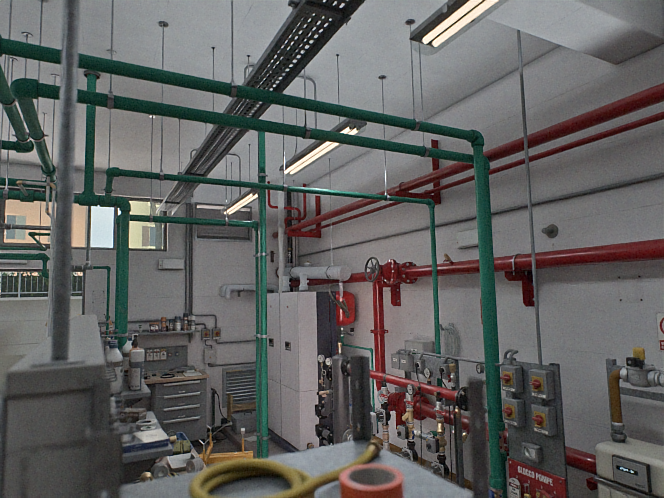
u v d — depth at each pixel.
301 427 4.994
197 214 6.639
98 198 3.369
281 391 5.487
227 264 6.727
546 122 3.308
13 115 2.472
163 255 6.323
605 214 2.909
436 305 3.629
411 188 4.025
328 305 5.290
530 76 3.441
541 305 3.310
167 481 0.875
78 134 4.697
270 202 7.137
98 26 2.865
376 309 4.902
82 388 0.862
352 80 3.661
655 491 2.141
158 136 4.807
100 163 5.697
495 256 3.701
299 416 5.000
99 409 0.857
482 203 2.997
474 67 3.496
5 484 0.799
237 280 6.773
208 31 2.946
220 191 6.784
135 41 3.040
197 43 3.080
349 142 2.690
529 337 3.394
